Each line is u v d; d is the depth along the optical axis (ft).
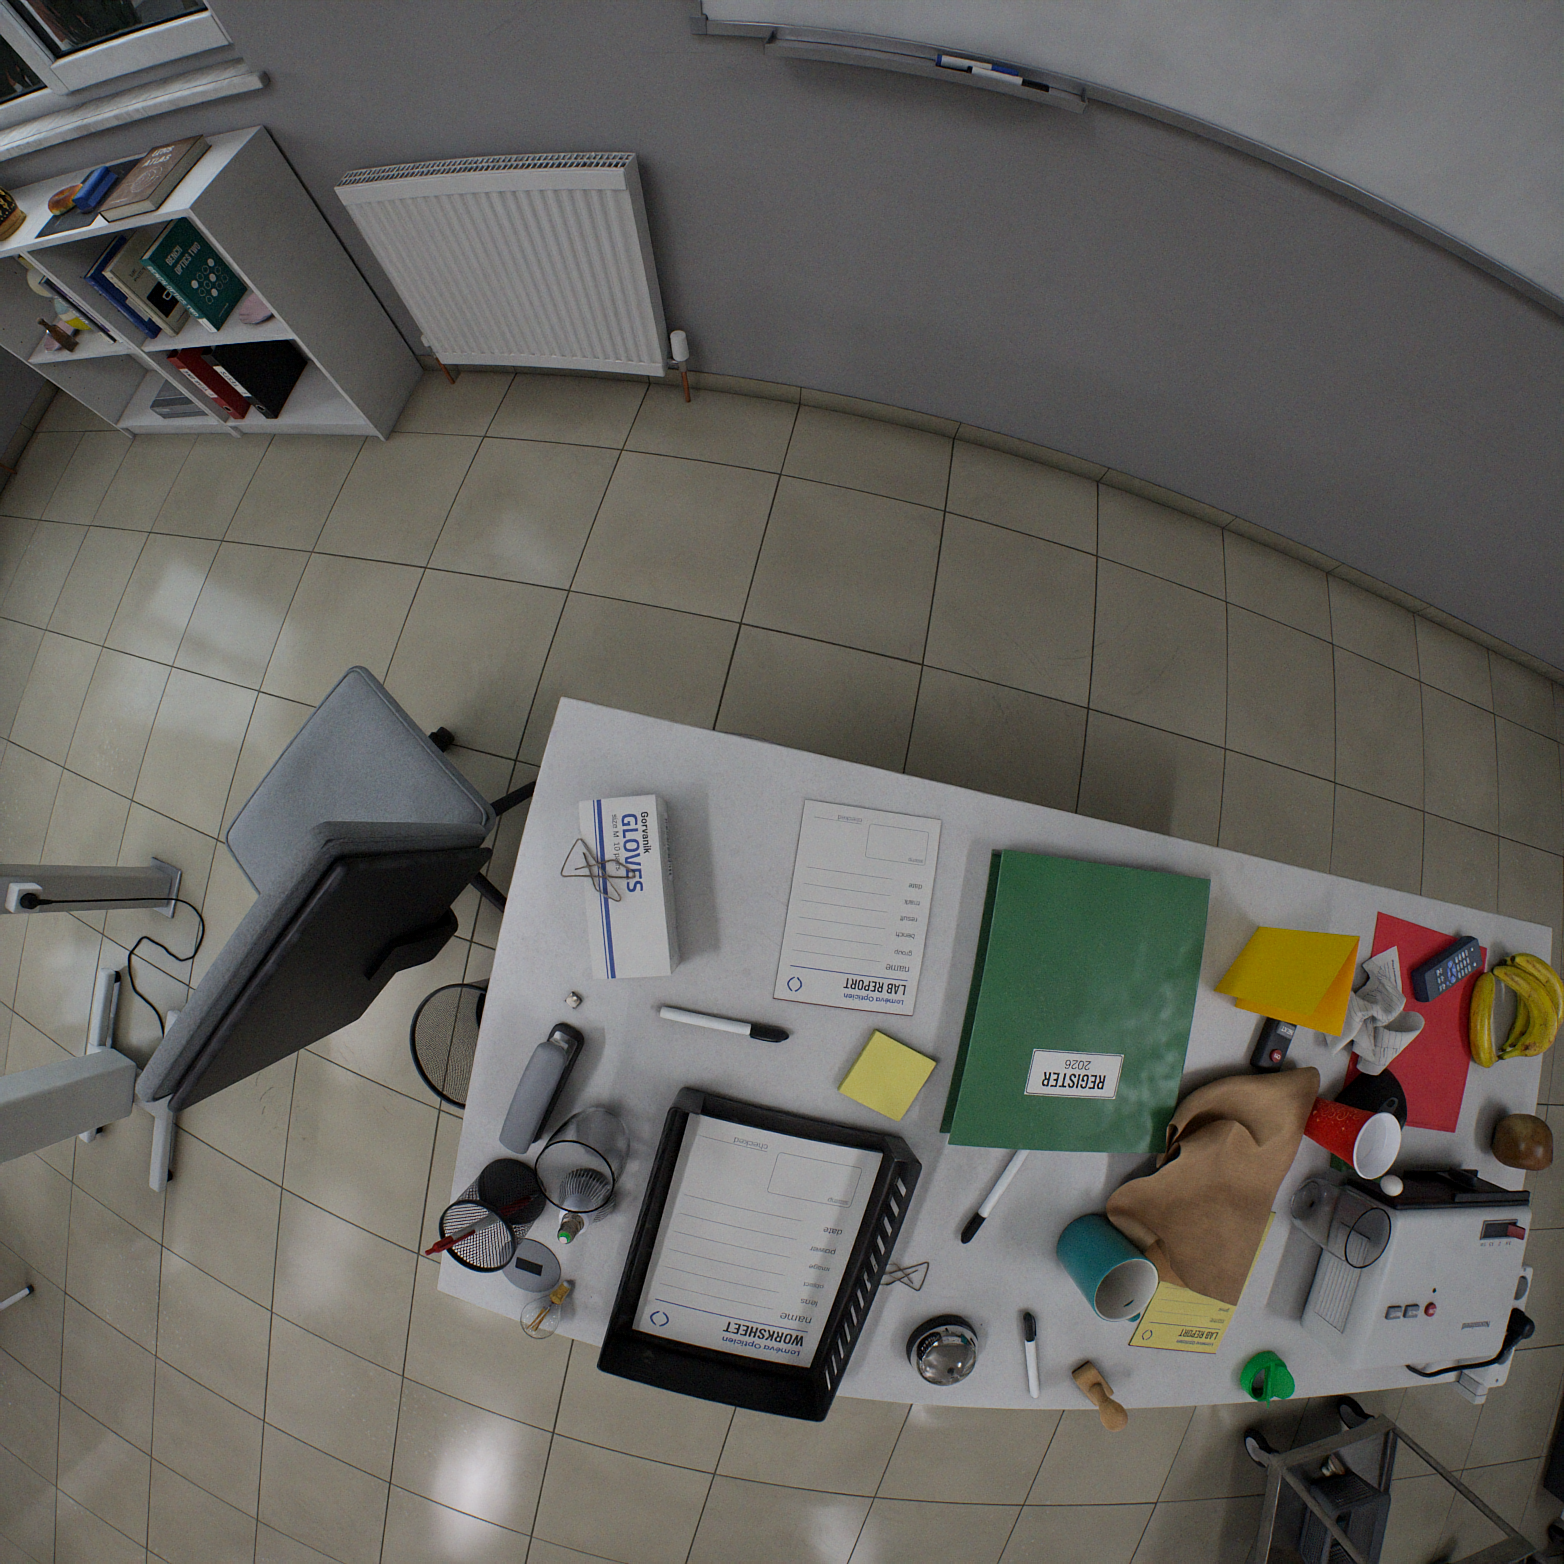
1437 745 4.488
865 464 5.023
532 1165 1.826
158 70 2.335
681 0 1.982
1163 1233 1.655
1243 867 1.969
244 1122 4.036
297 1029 2.038
